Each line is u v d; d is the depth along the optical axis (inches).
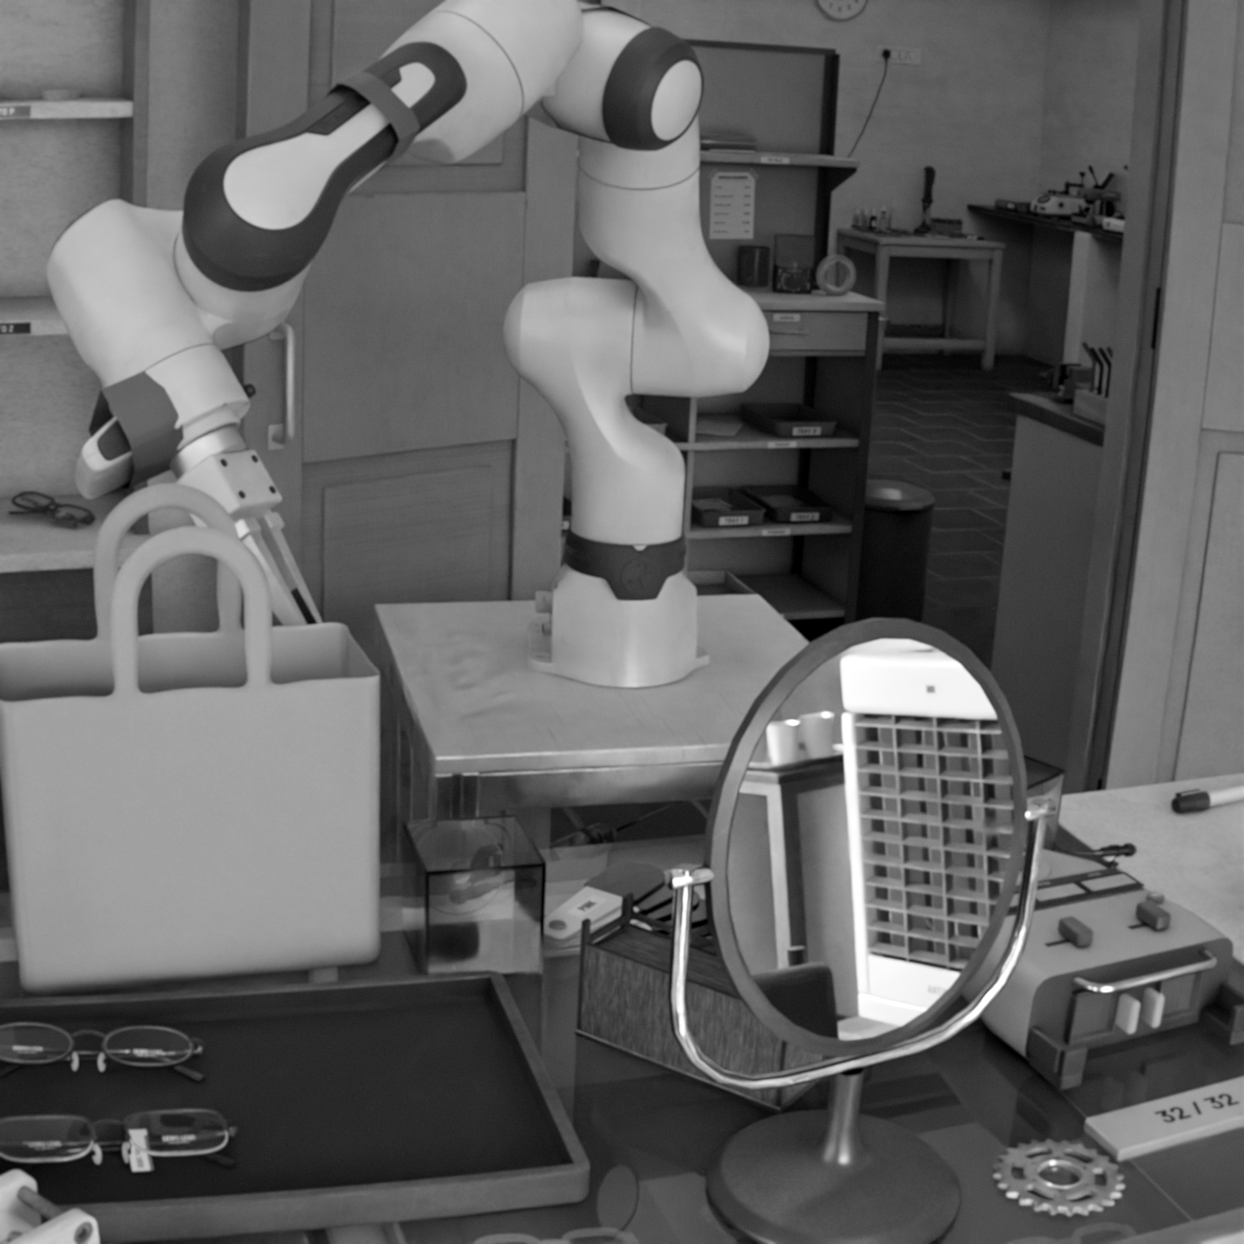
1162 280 113.19
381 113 49.46
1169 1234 35.60
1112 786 121.73
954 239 358.69
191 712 41.72
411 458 96.64
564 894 50.58
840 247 366.72
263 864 43.41
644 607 71.08
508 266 96.96
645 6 175.27
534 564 103.16
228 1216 33.62
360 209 90.41
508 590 102.90
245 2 83.98
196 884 42.94
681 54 57.39
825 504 184.57
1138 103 113.52
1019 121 373.96
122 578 40.27
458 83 51.29
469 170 94.29
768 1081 34.68
